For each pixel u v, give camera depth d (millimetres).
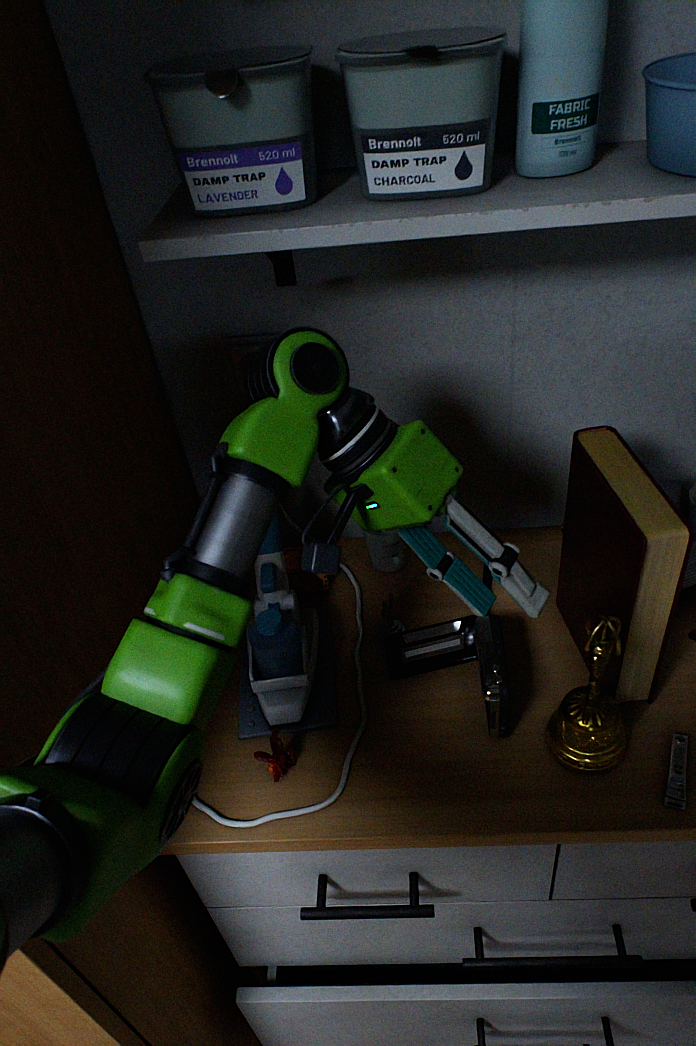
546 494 998
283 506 1018
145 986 738
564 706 726
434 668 846
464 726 787
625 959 820
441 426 929
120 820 392
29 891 333
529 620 891
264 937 891
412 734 785
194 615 491
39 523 586
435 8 645
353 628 906
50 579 598
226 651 514
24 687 551
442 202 621
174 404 913
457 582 670
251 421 520
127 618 746
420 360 869
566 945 894
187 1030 847
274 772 755
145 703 477
